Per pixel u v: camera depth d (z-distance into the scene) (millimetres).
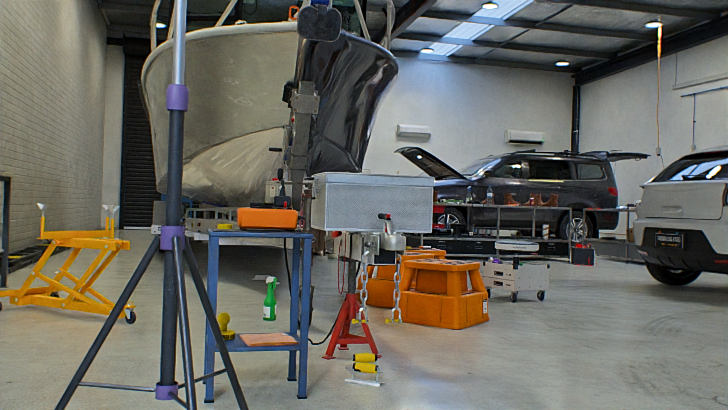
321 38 4451
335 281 6573
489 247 10066
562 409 2541
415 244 10039
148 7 14782
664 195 6502
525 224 13919
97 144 15157
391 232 2730
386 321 2860
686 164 7090
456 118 18542
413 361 3248
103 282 5915
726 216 5873
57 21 10264
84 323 3961
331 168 6375
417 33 16280
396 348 3534
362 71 5698
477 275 4472
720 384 3016
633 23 15016
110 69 16302
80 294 4124
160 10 14845
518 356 3442
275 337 2663
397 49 17695
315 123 5656
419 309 4277
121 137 16367
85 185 13590
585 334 4140
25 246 8698
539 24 15027
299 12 4395
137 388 1478
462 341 3783
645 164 16485
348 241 3232
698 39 14797
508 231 18241
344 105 5887
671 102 15680
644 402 2678
